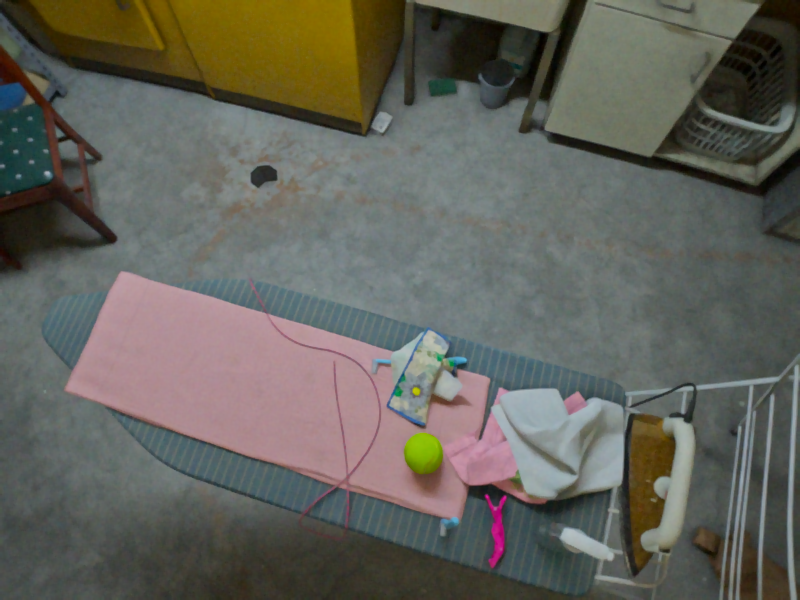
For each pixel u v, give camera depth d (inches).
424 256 79.09
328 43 68.26
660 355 73.90
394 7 80.47
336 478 35.59
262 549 65.61
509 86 83.74
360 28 67.11
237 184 83.29
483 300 76.71
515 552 34.15
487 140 86.00
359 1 63.62
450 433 36.55
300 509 35.09
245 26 69.40
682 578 64.04
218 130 86.75
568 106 76.03
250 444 36.31
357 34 66.63
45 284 77.66
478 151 85.29
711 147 80.34
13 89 81.83
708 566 64.46
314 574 64.65
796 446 69.40
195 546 65.65
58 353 38.68
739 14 54.99
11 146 64.24
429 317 75.84
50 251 79.51
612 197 82.42
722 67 84.34
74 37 82.14
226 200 82.32
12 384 72.49
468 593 63.89
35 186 63.65
